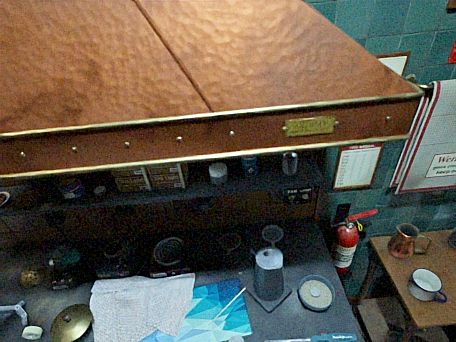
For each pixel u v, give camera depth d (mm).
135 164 453
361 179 1185
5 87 400
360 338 909
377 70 406
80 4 380
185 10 384
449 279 1201
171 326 975
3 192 1031
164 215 1233
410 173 1070
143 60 396
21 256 1263
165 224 1269
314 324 951
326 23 391
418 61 898
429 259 1279
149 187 989
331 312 977
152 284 1074
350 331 927
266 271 899
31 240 1277
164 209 1211
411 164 1042
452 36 857
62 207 971
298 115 424
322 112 423
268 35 393
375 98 410
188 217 1250
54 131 410
